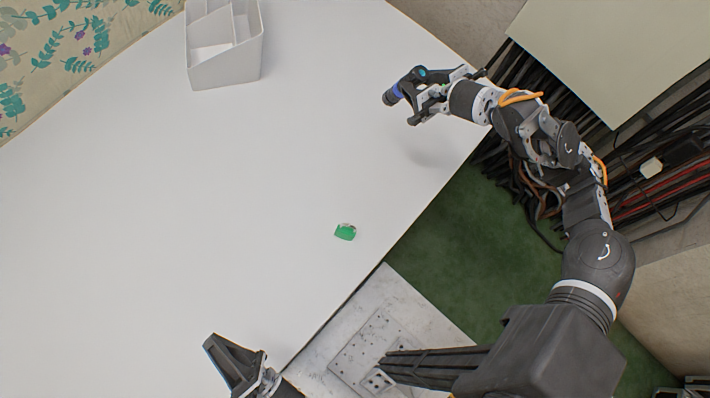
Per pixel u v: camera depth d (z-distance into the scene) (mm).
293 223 814
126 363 636
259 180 833
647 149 1251
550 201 1811
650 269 1408
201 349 684
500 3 1431
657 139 1122
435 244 1727
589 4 931
